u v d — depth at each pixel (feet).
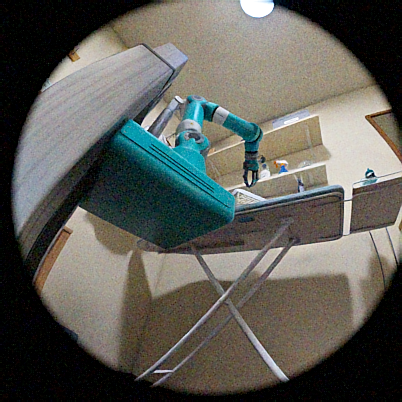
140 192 1.098
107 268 3.322
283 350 2.242
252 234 2.732
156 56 1.311
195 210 1.159
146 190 1.073
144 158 0.920
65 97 0.648
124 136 0.882
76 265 2.834
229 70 5.441
